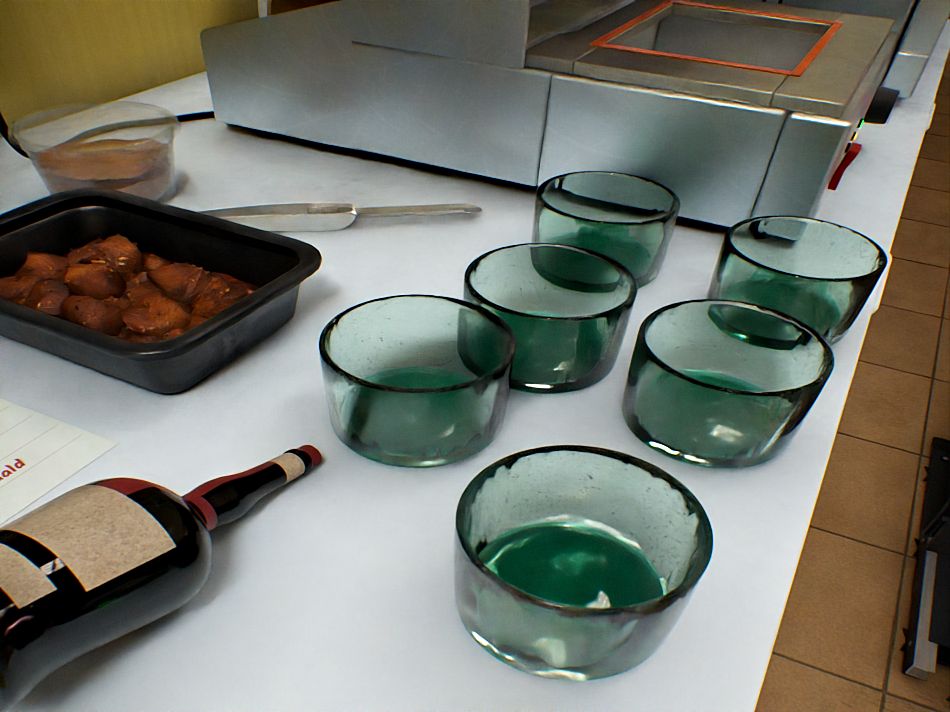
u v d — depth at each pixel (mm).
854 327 497
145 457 378
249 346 442
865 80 570
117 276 460
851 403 1771
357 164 668
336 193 621
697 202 569
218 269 485
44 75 696
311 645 301
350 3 575
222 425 399
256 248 468
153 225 490
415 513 357
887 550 1432
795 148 517
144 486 289
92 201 500
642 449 398
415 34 570
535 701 287
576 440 401
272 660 295
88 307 424
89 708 277
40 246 485
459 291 511
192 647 298
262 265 469
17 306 392
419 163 676
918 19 780
